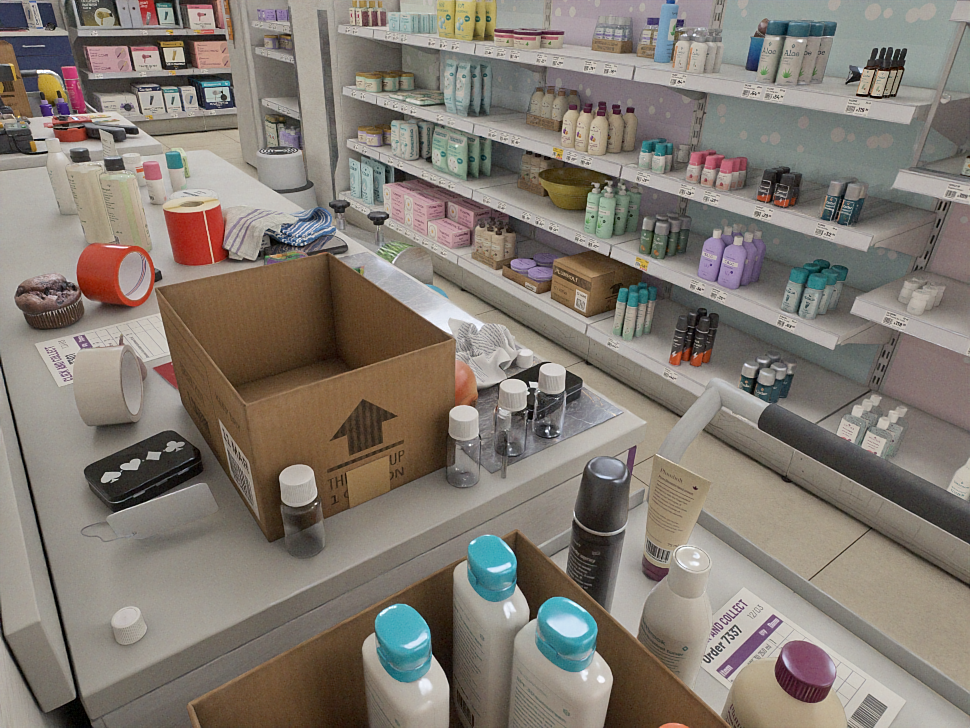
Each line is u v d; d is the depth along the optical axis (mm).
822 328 1939
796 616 610
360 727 494
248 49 4782
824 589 1739
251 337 861
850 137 2096
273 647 603
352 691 469
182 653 542
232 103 6579
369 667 386
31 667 465
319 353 935
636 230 2677
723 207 2077
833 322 1981
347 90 3843
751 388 2139
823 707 392
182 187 1654
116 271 1029
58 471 726
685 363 2381
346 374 612
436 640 506
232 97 6624
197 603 579
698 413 702
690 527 601
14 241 1330
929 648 1591
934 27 1841
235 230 1270
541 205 2942
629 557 667
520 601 424
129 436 784
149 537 645
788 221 1922
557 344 2881
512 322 3056
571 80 2967
